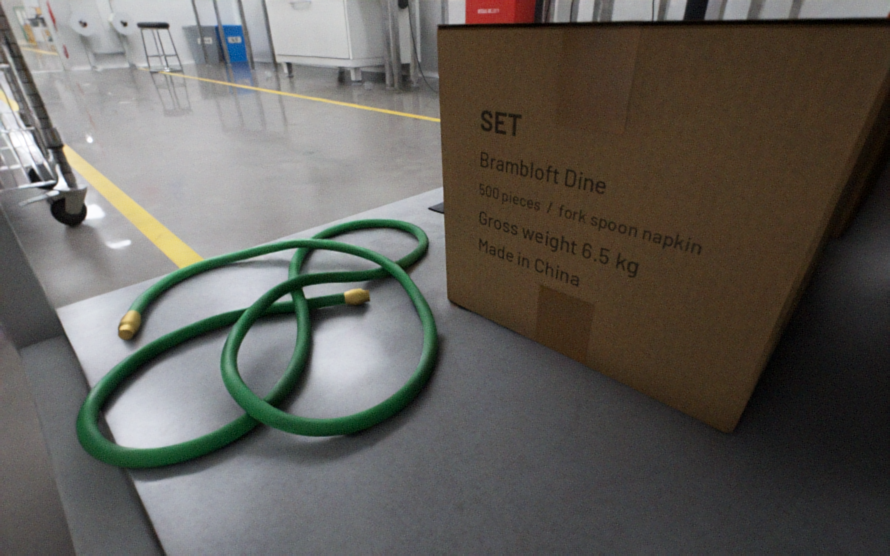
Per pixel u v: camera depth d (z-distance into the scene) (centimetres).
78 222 116.1
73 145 196.7
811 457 29.3
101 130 225.1
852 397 33.9
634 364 33.9
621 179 29.1
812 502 26.6
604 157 29.4
